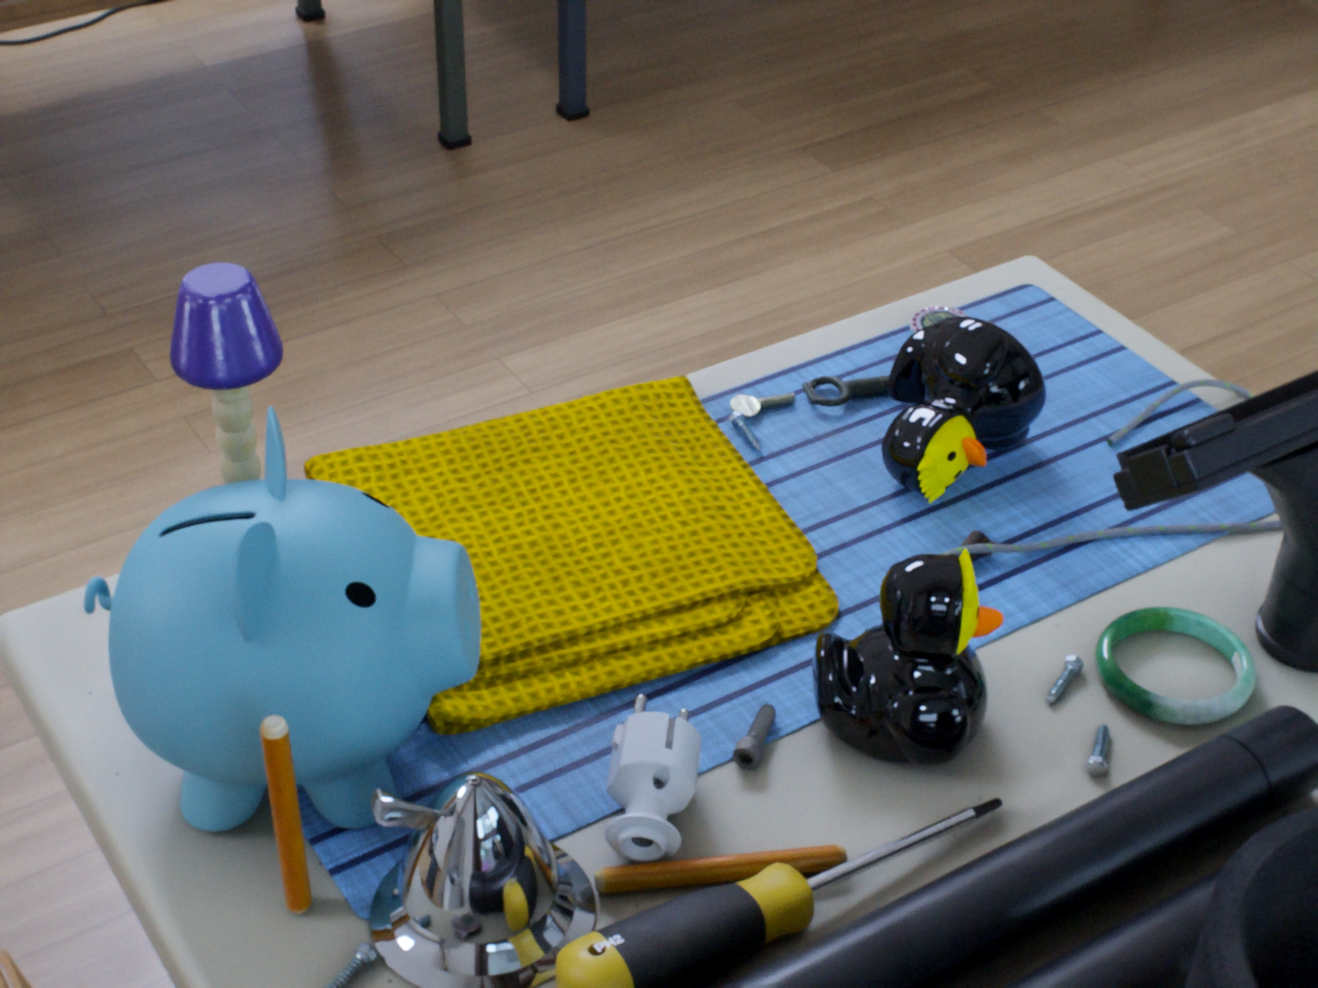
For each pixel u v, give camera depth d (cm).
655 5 287.9
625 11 286.1
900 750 81.3
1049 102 265.8
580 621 87.2
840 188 246.4
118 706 84.4
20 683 86.4
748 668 86.8
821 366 105.4
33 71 267.8
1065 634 89.1
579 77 256.1
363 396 209.5
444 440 97.4
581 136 255.9
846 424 101.3
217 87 265.0
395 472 95.3
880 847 77.3
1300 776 78.9
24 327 218.7
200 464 199.7
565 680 85.1
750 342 218.8
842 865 76.4
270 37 277.3
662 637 86.9
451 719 82.3
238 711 73.1
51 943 151.8
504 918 72.2
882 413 102.1
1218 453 76.1
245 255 231.4
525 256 232.3
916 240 236.8
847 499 96.4
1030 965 74.4
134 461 199.9
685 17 284.9
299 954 74.2
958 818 78.9
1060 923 73.8
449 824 71.2
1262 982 64.7
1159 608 88.7
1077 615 90.1
